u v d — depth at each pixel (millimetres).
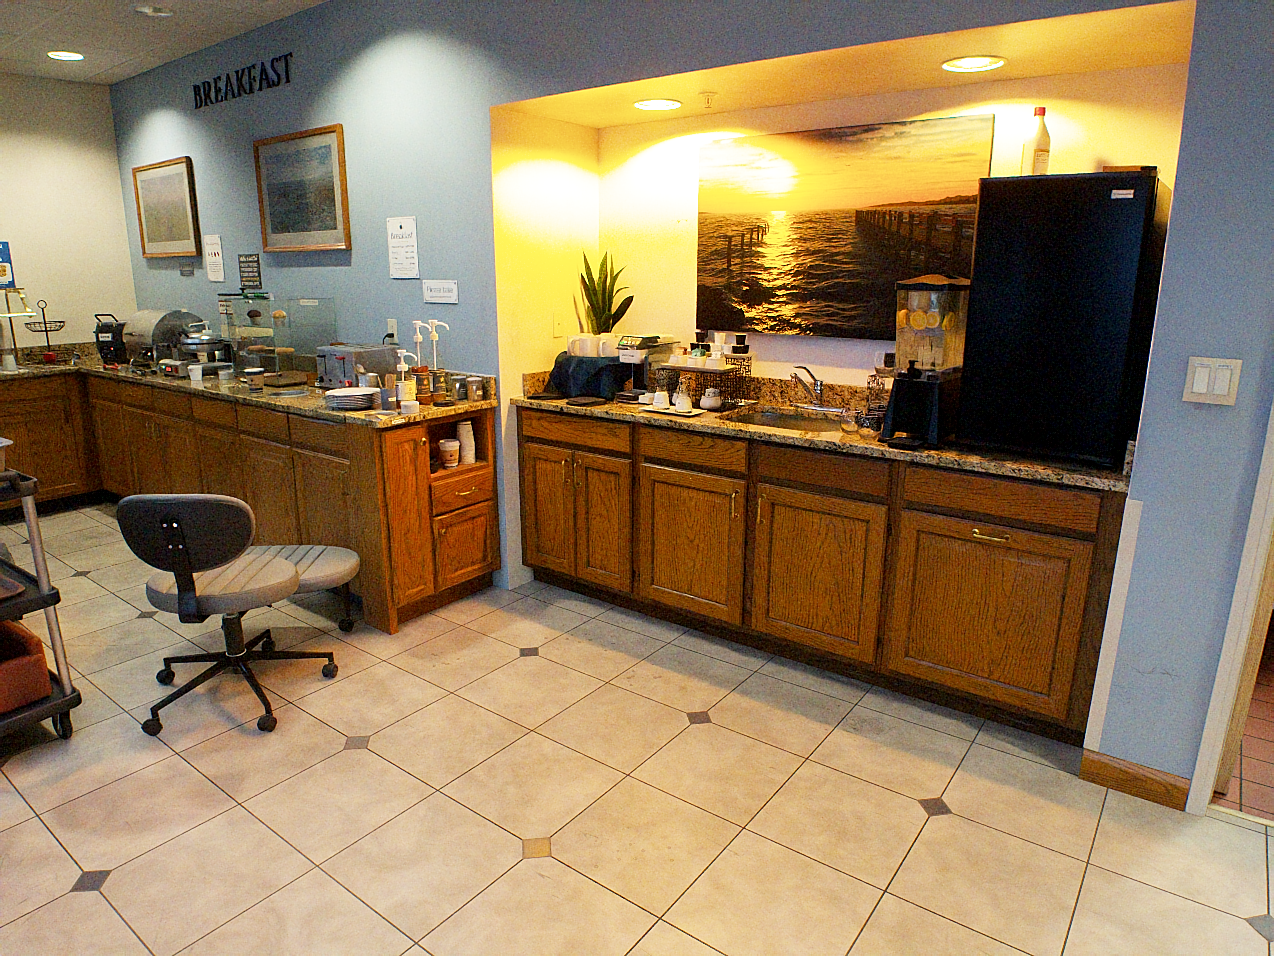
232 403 3784
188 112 4703
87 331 5434
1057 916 1840
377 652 3165
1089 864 2004
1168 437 2052
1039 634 2427
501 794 2308
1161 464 2075
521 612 3540
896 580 2676
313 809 2232
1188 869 1973
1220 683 2077
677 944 1783
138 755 2465
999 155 2775
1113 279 2196
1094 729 2309
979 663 2560
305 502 3556
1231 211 1872
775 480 2901
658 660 3107
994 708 2652
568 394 3620
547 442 3558
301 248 4200
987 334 2439
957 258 2899
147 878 1955
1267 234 1838
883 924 1832
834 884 1959
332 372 3671
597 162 3817
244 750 2504
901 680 2839
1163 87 2444
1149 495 2107
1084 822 2162
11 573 2589
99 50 4402
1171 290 1982
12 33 4017
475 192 3387
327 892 1927
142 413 4452
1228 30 1798
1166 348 2015
